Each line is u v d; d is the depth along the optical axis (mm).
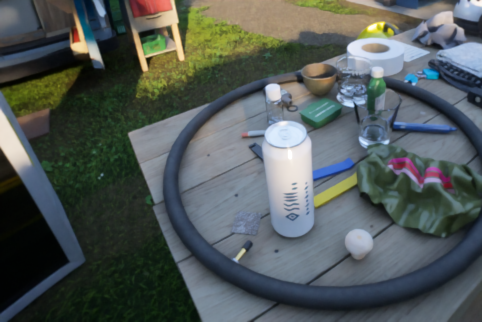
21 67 2323
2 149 968
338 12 4092
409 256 428
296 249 456
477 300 860
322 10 4229
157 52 2995
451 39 1028
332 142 661
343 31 3463
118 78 2846
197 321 1045
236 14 4380
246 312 379
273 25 3836
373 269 418
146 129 754
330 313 372
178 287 1156
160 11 2839
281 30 3653
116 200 1569
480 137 594
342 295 366
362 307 361
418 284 369
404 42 1095
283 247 461
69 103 2450
